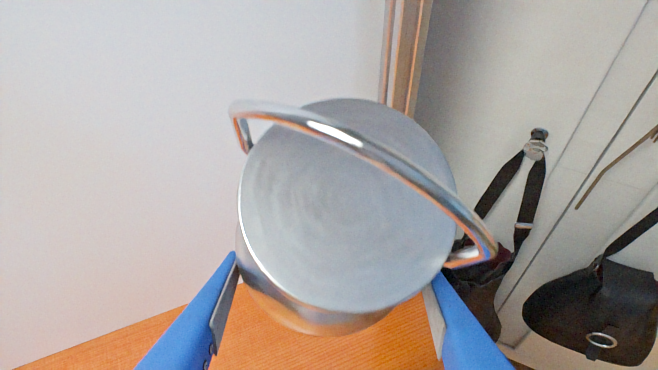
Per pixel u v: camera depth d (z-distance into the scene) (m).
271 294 0.146
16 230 0.388
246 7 0.326
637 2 0.466
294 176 0.107
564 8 0.501
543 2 0.506
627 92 0.552
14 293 0.443
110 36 0.302
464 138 0.701
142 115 0.356
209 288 0.146
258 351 0.544
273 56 0.365
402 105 0.440
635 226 0.640
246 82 0.373
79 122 0.338
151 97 0.347
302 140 0.110
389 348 0.543
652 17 0.482
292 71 0.384
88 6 0.283
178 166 0.410
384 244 0.104
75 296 0.485
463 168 0.749
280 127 0.110
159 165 0.400
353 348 0.544
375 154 0.075
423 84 0.661
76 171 0.369
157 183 0.414
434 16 0.576
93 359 0.542
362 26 0.380
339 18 0.365
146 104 0.350
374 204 0.106
